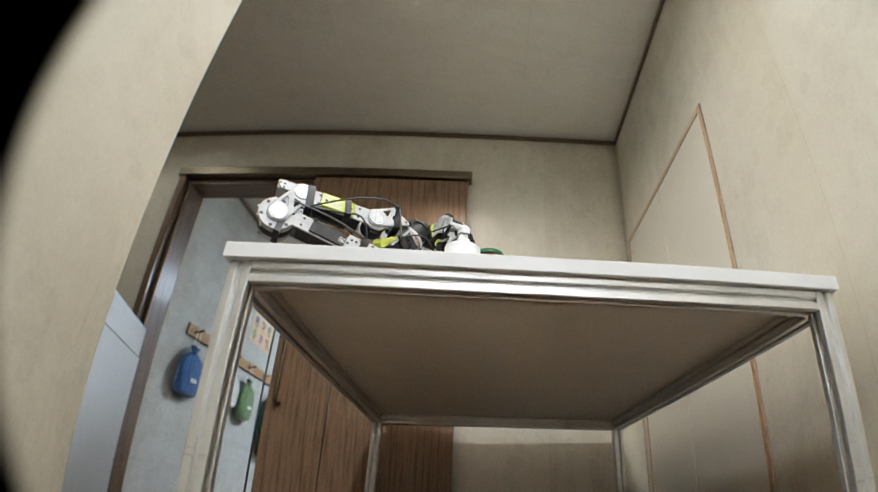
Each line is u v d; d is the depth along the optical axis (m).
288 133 2.636
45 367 0.609
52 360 0.624
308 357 1.051
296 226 1.052
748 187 1.257
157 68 0.821
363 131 2.659
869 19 0.769
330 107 2.499
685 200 1.685
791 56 1.036
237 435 3.284
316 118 2.571
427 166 2.594
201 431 0.611
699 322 0.920
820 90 0.939
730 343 1.032
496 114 2.553
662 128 1.941
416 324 0.951
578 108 2.504
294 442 1.935
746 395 1.235
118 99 0.728
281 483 1.867
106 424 1.622
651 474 1.940
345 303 0.858
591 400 1.574
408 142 2.656
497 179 2.583
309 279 0.705
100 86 0.678
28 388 0.573
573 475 1.988
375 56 2.202
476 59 2.225
